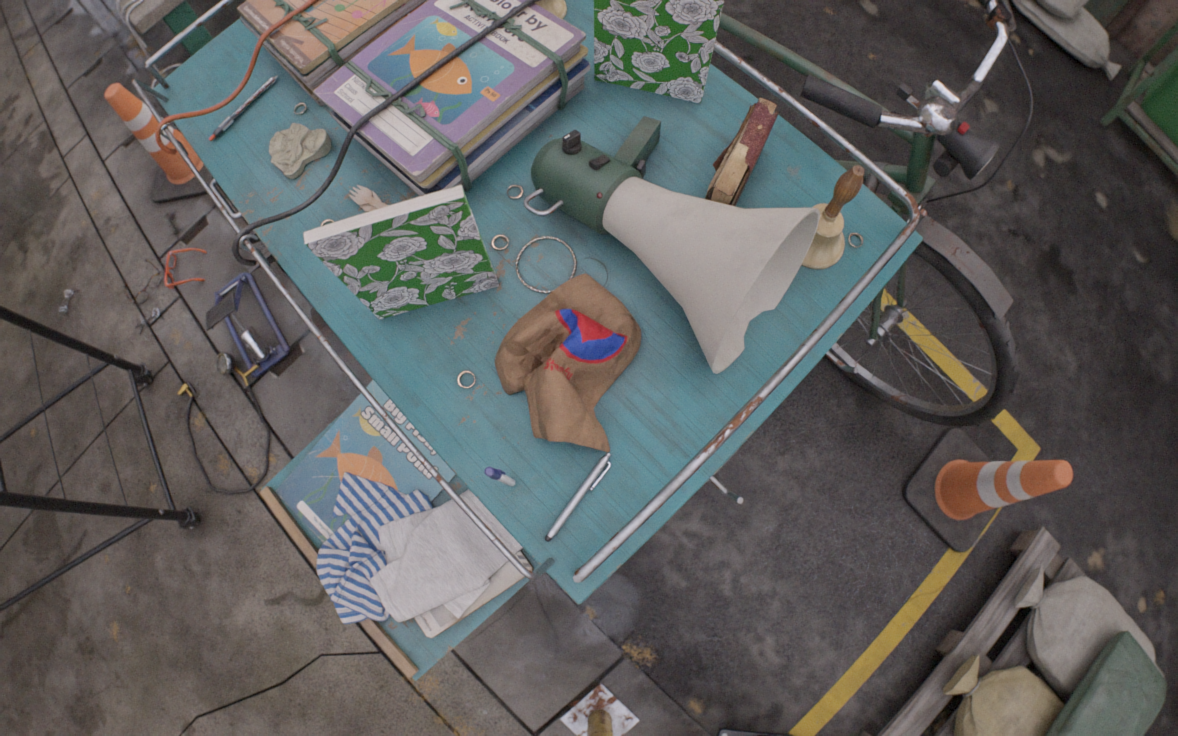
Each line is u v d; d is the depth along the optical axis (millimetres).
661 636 1452
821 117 1856
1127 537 1432
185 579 1521
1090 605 1214
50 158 1982
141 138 1642
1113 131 1835
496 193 761
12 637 1463
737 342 691
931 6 2006
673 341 699
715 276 565
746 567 1491
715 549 1508
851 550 1488
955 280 1008
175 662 1452
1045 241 1711
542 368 621
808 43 1948
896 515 1506
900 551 1478
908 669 1387
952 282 1017
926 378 1605
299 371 1681
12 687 1413
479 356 703
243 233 664
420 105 677
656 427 673
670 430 671
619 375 690
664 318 707
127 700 1416
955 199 1761
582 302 696
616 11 671
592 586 628
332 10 754
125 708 1409
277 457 1614
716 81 800
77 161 1963
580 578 570
